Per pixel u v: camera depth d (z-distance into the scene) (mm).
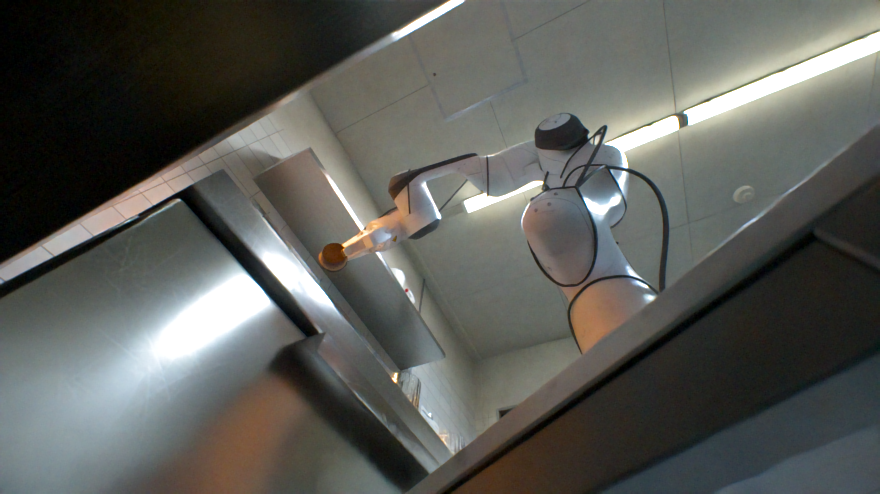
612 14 1511
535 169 785
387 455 365
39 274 164
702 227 2024
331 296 1238
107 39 201
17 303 154
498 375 2541
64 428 153
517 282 2312
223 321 244
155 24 195
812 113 1673
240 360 245
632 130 1761
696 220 2005
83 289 177
